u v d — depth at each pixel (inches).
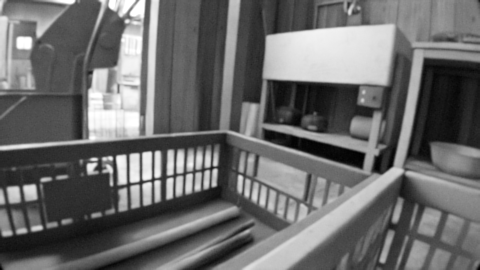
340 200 8.60
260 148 17.42
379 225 7.58
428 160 48.54
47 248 12.00
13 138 24.11
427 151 53.42
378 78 44.07
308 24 75.07
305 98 76.74
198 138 18.40
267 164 59.11
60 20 25.50
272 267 3.40
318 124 57.99
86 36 27.69
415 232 8.44
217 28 67.87
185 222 16.78
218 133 19.71
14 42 266.56
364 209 5.57
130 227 15.40
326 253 4.23
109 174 14.25
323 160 13.89
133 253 12.42
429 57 35.87
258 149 17.58
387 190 7.04
